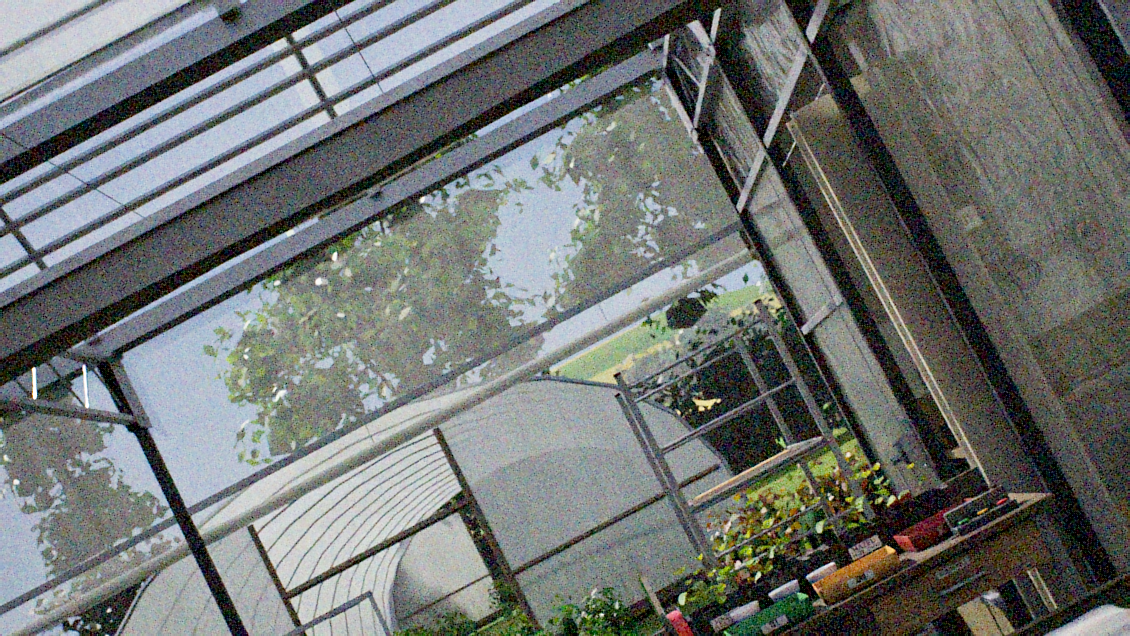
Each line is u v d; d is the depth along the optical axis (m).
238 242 4.956
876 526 4.897
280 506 8.320
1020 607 6.504
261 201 4.858
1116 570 5.048
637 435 7.570
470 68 4.864
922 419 6.580
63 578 8.230
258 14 5.178
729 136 8.169
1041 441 5.023
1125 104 3.093
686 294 8.328
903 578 4.425
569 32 4.863
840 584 4.490
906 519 4.892
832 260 6.647
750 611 4.816
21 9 5.971
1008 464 5.159
